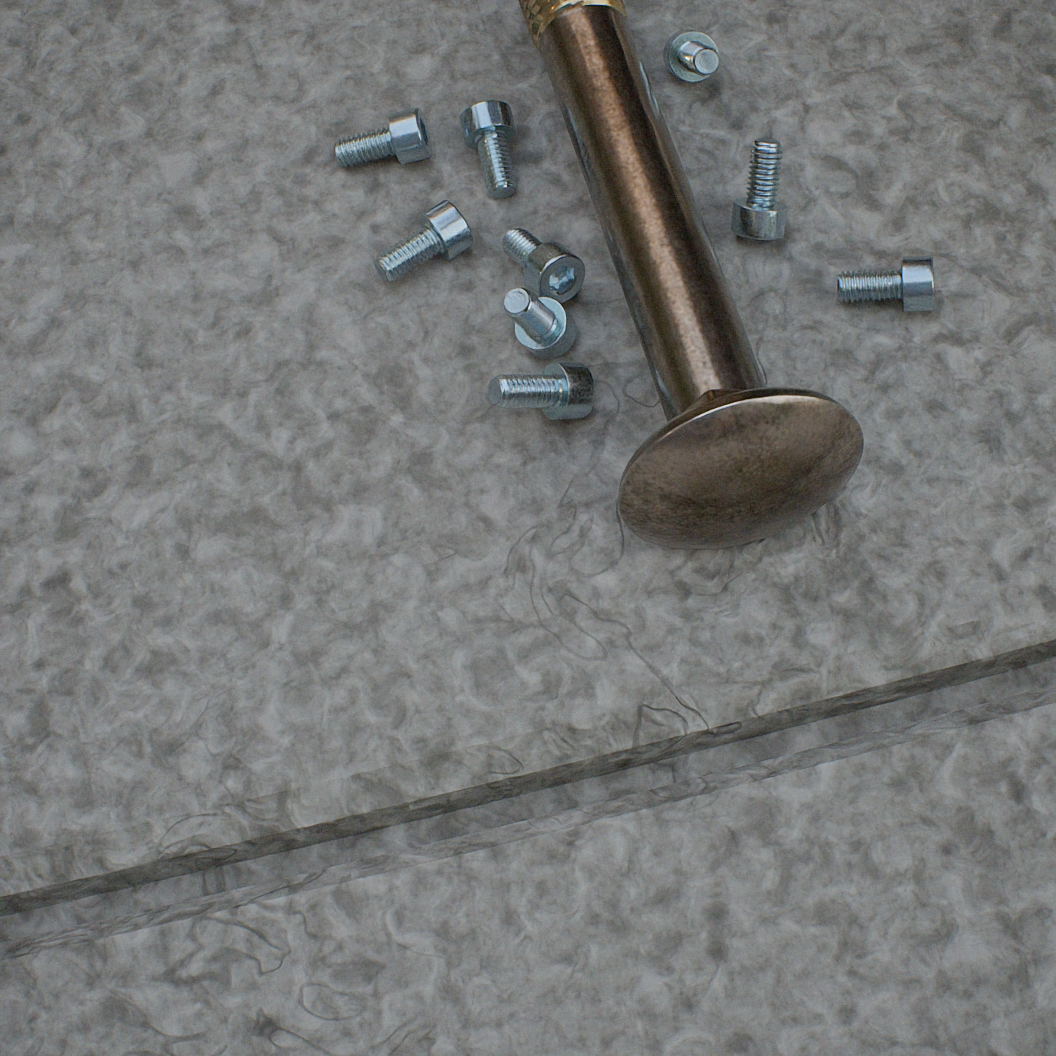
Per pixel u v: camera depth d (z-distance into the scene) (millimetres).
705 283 369
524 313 378
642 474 347
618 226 380
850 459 357
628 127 388
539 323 383
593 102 393
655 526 358
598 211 387
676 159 388
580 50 400
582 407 381
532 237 399
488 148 409
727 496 349
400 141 408
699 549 370
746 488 349
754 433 342
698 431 341
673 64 416
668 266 370
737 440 342
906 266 387
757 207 395
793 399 341
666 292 368
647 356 370
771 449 344
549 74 408
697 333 362
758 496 351
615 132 388
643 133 387
